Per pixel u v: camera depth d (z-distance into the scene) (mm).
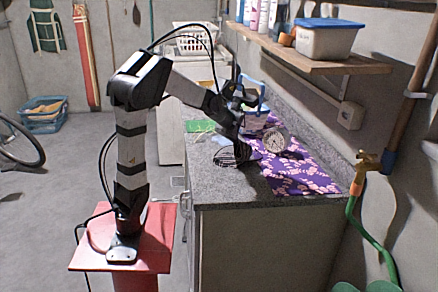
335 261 1053
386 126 782
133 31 3338
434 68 636
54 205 2147
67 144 2984
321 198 892
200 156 1112
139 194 695
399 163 742
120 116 626
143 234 756
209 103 779
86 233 759
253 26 1256
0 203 2168
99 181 2412
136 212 701
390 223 780
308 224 960
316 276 1087
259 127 1242
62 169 2573
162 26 3336
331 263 1059
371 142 843
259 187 939
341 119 926
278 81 1536
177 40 2417
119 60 3476
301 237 985
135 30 3334
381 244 817
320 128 1125
